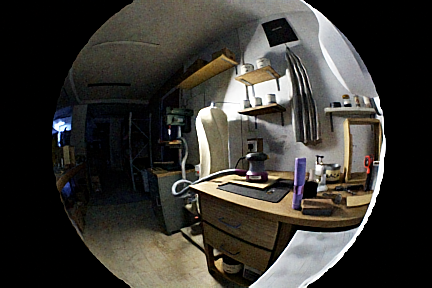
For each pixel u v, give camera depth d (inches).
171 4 23.91
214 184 28.78
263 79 38.41
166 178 52.03
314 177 20.96
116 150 191.25
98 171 106.26
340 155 24.09
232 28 45.67
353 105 19.34
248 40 42.37
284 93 35.72
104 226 39.55
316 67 26.29
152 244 40.78
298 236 8.90
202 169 43.40
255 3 25.42
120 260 21.11
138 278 15.54
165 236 49.05
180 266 30.47
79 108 76.07
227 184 27.89
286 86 34.91
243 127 47.74
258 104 35.31
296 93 31.56
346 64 2.28
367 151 16.09
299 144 33.53
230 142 52.41
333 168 18.85
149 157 127.48
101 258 11.38
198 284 21.75
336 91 23.17
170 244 43.53
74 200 40.10
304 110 29.87
